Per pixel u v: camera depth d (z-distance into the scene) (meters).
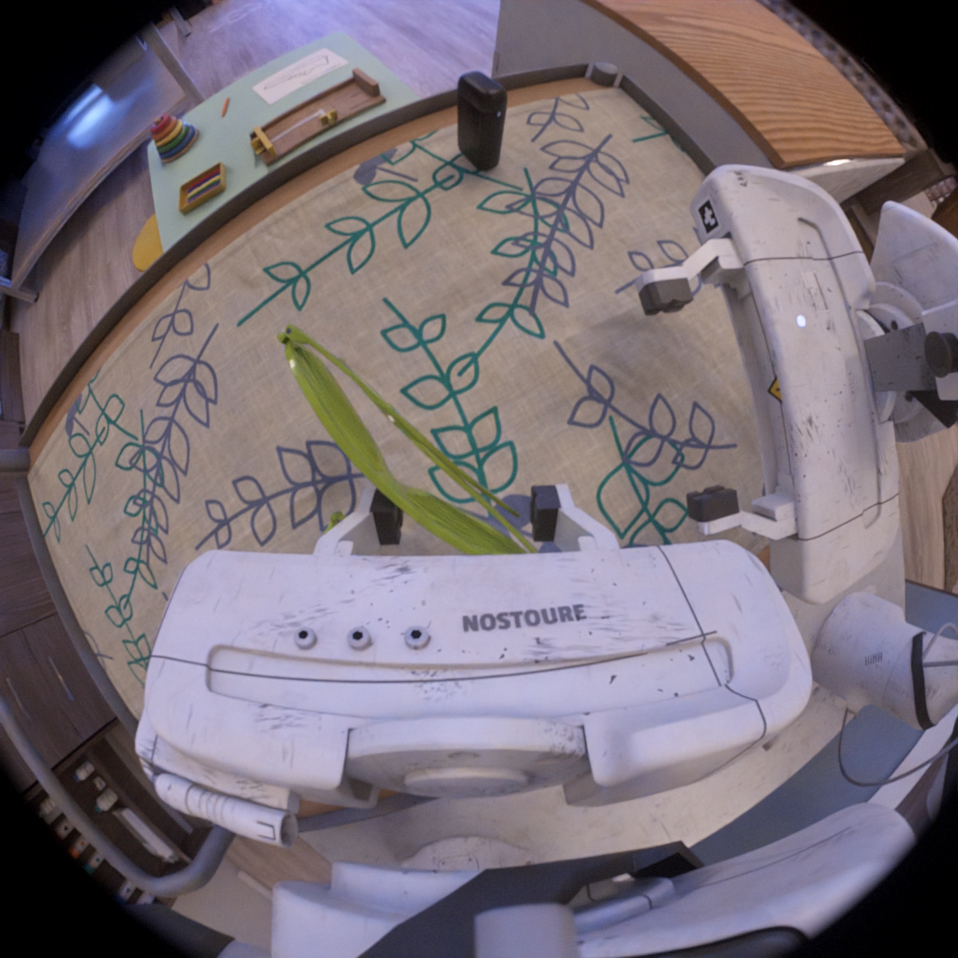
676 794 0.392
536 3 0.325
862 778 0.503
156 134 0.432
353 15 0.931
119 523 0.244
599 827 0.388
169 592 0.249
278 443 0.250
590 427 0.260
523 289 0.254
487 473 0.258
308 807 0.264
